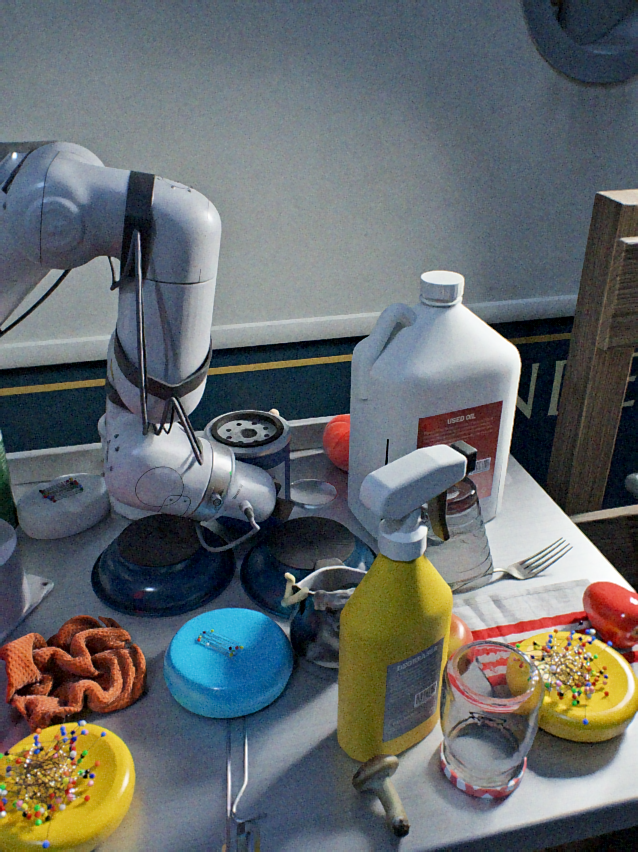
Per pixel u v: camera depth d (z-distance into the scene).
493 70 1.305
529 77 1.325
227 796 0.607
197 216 0.623
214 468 0.744
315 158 1.301
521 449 1.691
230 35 1.186
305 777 0.626
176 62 1.185
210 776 0.626
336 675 0.718
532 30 1.285
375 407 0.818
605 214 0.968
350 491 0.922
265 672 0.674
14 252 0.722
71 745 0.602
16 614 0.765
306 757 0.642
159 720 0.673
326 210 1.345
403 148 1.329
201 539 0.764
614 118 1.396
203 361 0.688
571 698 0.662
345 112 1.278
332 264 1.393
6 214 0.595
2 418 1.377
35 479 0.987
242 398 1.472
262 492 0.772
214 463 0.746
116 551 0.827
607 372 1.045
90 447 0.988
